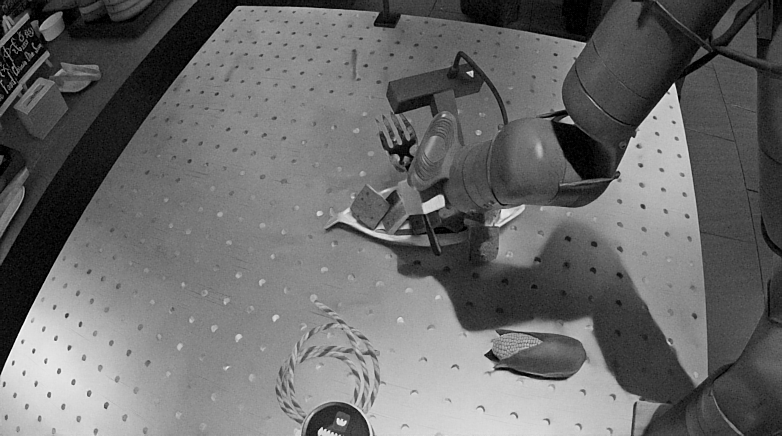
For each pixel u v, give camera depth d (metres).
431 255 0.810
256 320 0.748
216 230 0.860
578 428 0.628
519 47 1.153
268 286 0.786
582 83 0.332
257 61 1.176
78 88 1.135
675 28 0.259
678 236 0.799
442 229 0.825
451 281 0.778
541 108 1.014
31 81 1.224
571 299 0.744
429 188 0.575
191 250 0.835
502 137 0.416
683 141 0.943
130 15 1.259
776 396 0.308
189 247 0.839
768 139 0.265
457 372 0.685
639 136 0.955
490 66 1.108
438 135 0.546
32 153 0.993
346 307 0.758
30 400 0.633
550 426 0.623
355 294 0.772
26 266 0.861
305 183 0.918
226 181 0.933
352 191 0.900
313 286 0.783
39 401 0.634
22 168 0.917
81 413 0.631
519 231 0.829
